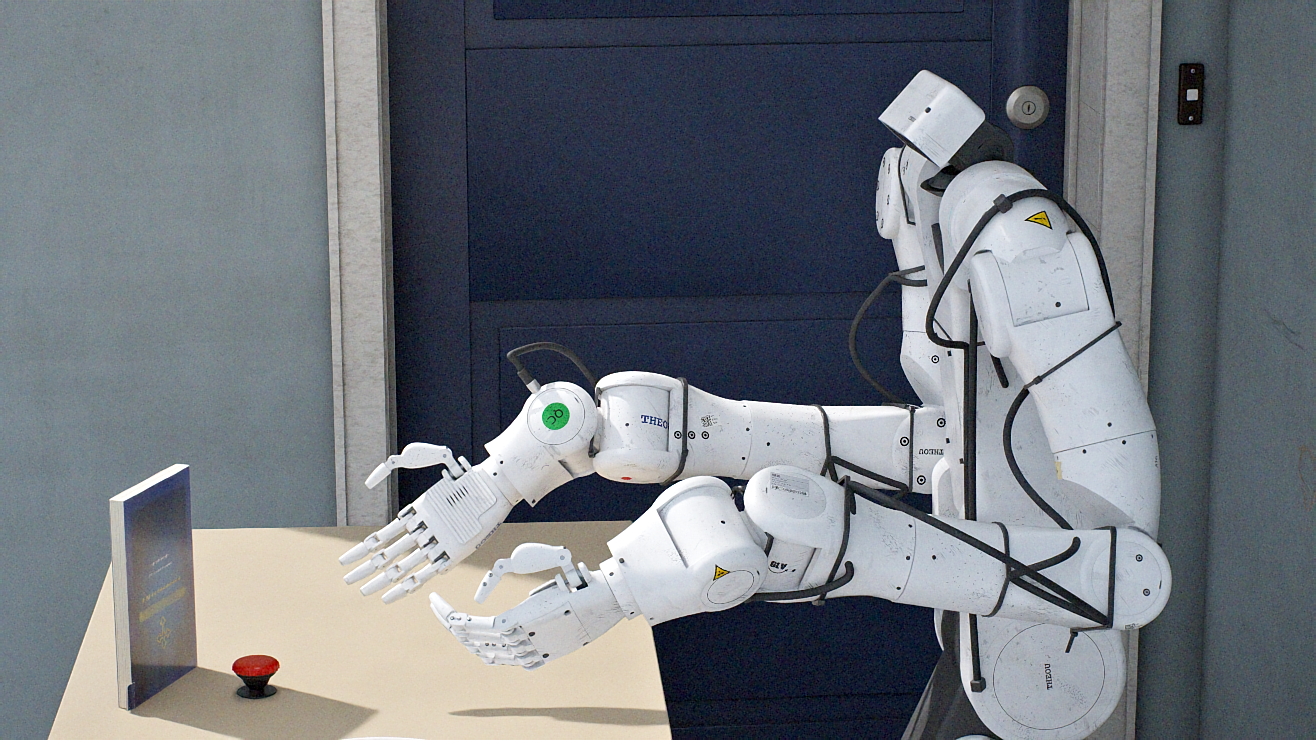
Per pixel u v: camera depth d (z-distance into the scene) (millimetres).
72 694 3136
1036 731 3004
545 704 3105
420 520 3132
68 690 3147
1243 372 4005
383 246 3991
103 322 3978
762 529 2627
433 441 4221
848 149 4181
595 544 3623
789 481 2655
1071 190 4190
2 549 4037
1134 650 4211
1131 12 4002
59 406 3999
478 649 2666
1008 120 4194
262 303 3993
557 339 4207
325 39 3901
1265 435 3915
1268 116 3866
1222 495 4119
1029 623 2976
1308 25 3695
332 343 3996
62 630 4071
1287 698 3851
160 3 3887
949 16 4159
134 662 3088
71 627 4072
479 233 4158
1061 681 2994
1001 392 2966
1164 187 4076
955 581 2669
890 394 3259
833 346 4249
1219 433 4125
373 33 3913
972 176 2865
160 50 3902
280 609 3395
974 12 4161
